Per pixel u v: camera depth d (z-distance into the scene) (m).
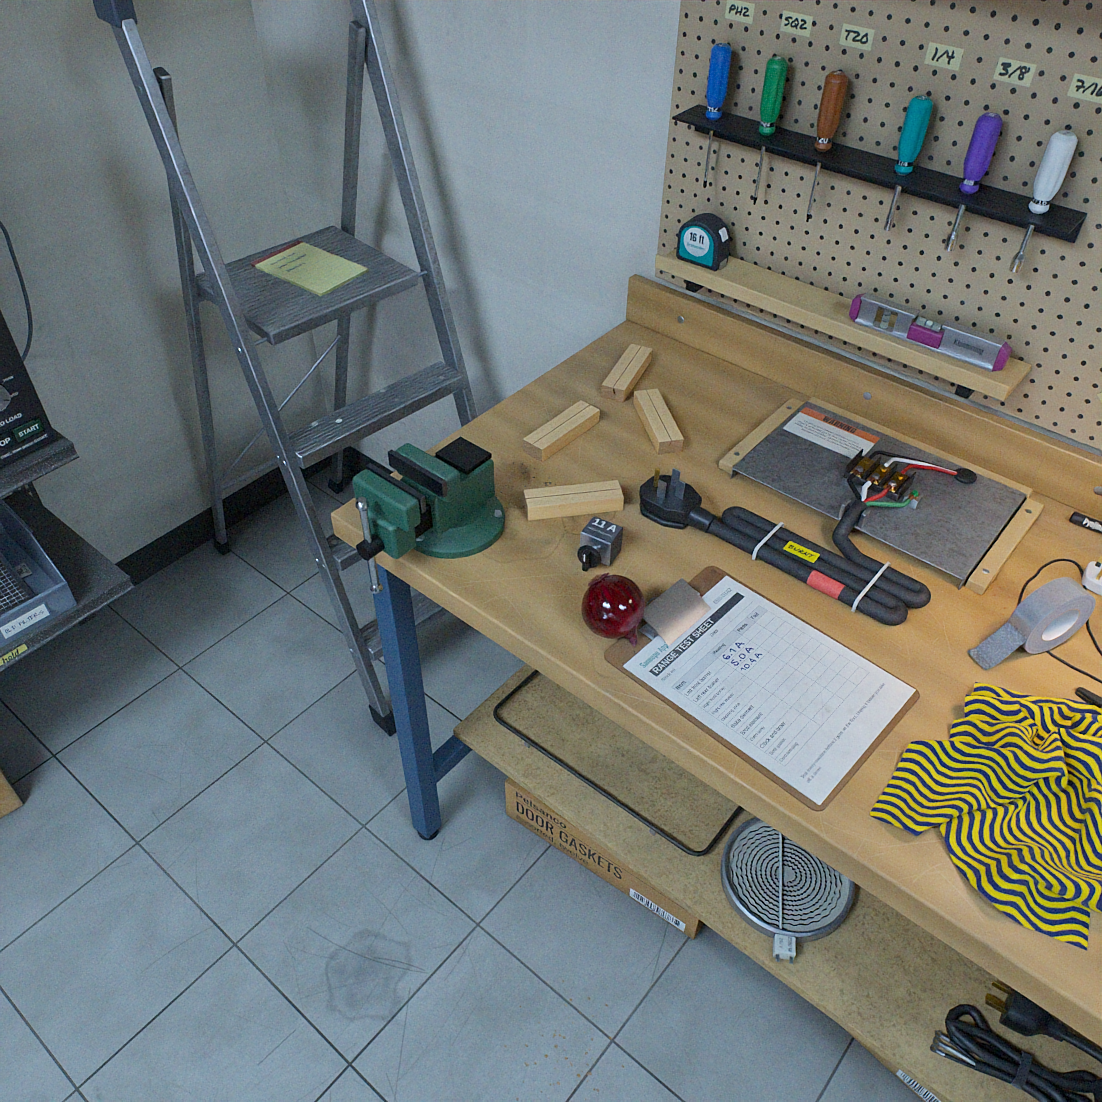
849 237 1.407
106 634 2.384
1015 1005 1.478
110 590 1.898
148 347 2.217
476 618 1.252
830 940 1.605
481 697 2.254
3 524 1.969
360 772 2.102
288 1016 1.729
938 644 1.203
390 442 2.628
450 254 2.045
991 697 1.104
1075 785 1.044
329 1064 1.672
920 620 1.233
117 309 2.114
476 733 1.901
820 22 1.271
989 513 1.354
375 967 1.794
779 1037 1.711
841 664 1.172
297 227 2.366
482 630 1.259
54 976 1.777
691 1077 1.662
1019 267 1.232
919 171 1.274
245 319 1.765
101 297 2.072
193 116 2.046
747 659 1.176
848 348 1.508
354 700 2.244
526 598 1.254
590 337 1.904
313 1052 1.686
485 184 1.867
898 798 1.039
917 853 0.995
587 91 1.598
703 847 1.726
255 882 1.914
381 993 1.760
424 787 1.845
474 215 1.933
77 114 1.861
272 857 1.954
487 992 1.763
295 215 2.344
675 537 1.342
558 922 1.861
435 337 2.238
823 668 1.167
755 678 1.155
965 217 1.284
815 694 1.138
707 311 1.637
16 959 1.799
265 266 1.884
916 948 1.596
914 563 1.309
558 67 1.610
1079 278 1.232
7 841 1.974
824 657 1.180
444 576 1.282
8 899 1.884
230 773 2.097
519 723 1.919
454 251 2.032
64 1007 1.737
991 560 1.292
